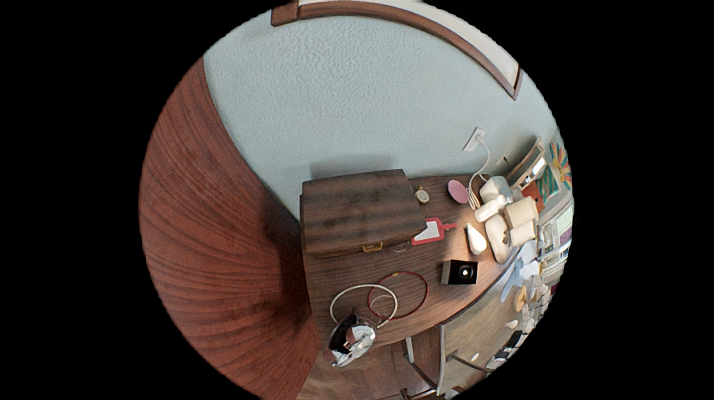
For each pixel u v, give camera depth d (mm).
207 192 118
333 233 241
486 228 337
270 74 113
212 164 126
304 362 175
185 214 69
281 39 55
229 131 170
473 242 304
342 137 285
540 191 434
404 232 246
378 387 396
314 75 144
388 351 724
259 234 267
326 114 224
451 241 342
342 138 287
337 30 67
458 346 221
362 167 392
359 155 347
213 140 118
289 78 135
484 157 418
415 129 288
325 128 254
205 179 113
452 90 174
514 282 311
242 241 197
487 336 188
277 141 247
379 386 408
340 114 231
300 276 463
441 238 340
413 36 71
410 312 254
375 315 250
